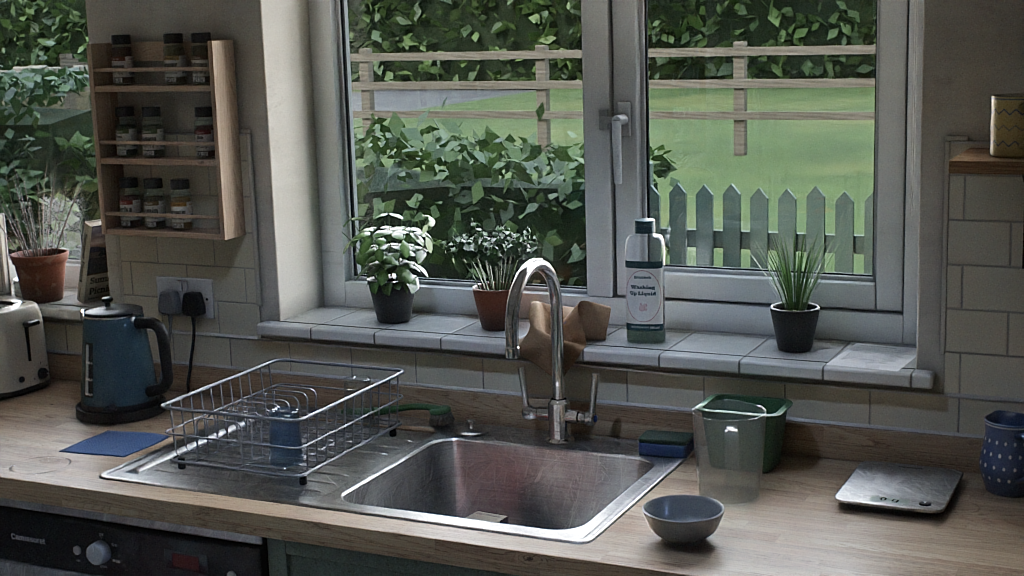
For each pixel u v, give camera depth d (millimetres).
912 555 2147
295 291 3134
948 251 2465
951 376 2501
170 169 3127
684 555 2175
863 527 2267
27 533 2683
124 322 2972
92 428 2947
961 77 2414
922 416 2534
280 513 2412
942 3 2406
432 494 2772
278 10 3023
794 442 2630
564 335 2806
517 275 2557
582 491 2696
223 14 3009
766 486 2471
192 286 3147
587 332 2804
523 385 2760
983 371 2476
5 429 2960
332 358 3038
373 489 2583
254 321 3106
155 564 2563
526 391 2763
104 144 3121
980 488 2428
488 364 2882
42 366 3265
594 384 2696
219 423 2940
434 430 2859
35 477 2642
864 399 2573
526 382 2763
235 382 3143
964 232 2448
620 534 2269
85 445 2826
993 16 2376
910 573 2081
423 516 2370
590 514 2694
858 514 2324
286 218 3089
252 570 2473
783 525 2286
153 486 2571
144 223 3184
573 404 2806
